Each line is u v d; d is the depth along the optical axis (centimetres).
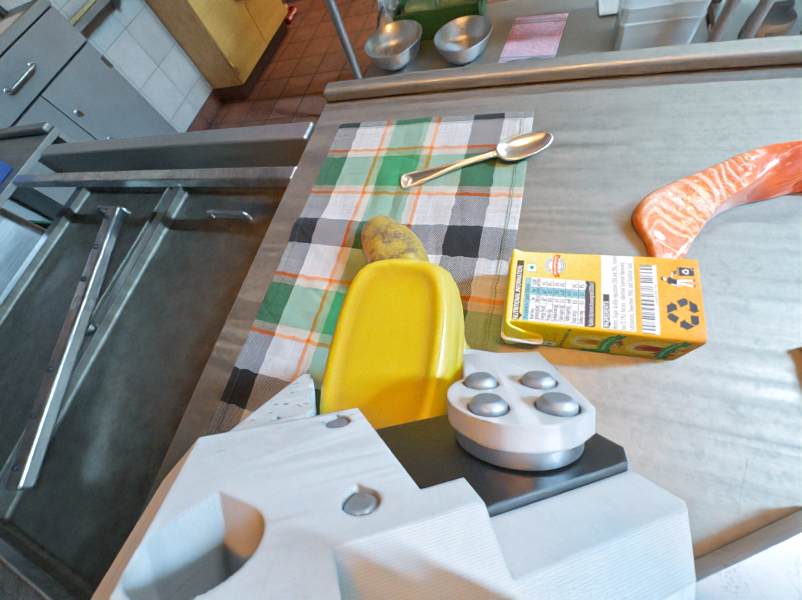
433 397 9.3
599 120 29.2
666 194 23.1
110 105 144.2
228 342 30.7
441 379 9.5
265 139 43.2
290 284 31.3
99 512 37.8
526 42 137.1
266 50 231.3
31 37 118.1
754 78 26.7
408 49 141.2
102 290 54.2
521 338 21.4
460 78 34.7
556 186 27.8
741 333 20.0
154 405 41.7
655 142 26.8
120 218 55.1
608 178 26.7
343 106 40.5
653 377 20.4
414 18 150.4
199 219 54.5
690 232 22.5
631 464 19.0
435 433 5.7
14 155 65.6
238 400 27.8
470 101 34.7
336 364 10.5
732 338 20.0
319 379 26.5
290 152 44.1
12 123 117.1
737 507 17.0
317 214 33.8
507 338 21.6
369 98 39.7
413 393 9.5
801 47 25.1
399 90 37.6
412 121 35.7
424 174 31.5
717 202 21.9
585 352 22.1
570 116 30.3
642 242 23.9
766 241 21.6
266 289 32.0
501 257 26.2
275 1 223.6
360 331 10.8
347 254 30.8
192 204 56.7
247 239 49.2
